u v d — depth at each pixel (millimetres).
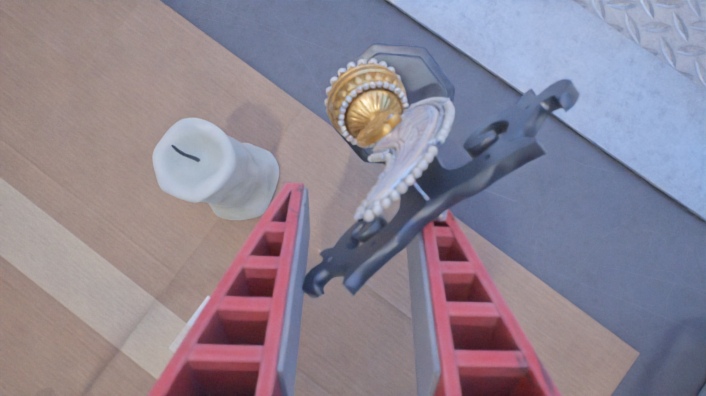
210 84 367
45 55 370
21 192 363
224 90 367
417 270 100
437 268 93
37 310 356
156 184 362
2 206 362
